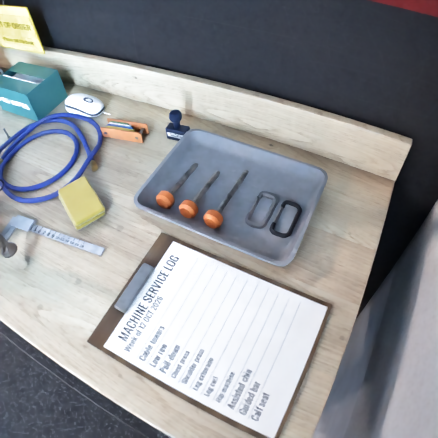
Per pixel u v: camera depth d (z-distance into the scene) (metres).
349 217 0.647
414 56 0.517
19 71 0.870
